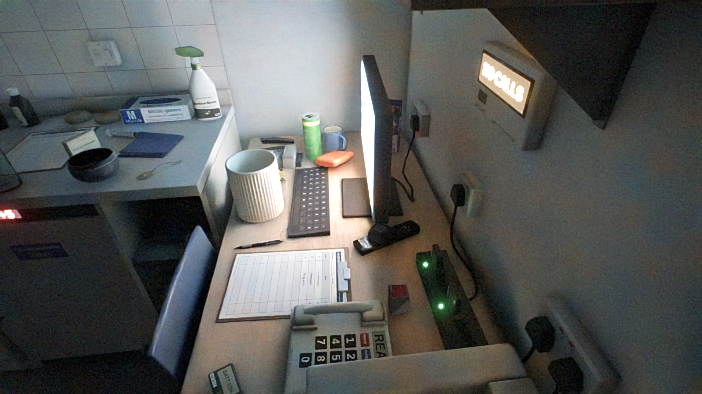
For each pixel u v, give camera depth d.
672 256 0.417
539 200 0.668
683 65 0.388
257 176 1.025
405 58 1.501
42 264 1.179
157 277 1.366
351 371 0.534
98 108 1.441
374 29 1.423
